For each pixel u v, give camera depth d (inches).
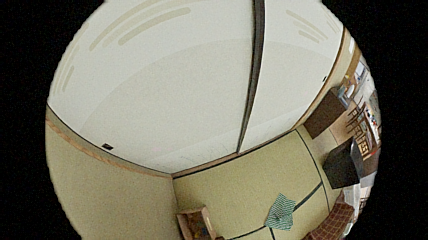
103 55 3.35
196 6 3.64
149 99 10.16
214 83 11.62
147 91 9.22
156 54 6.44
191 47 7.12
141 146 17.09
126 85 7.35
